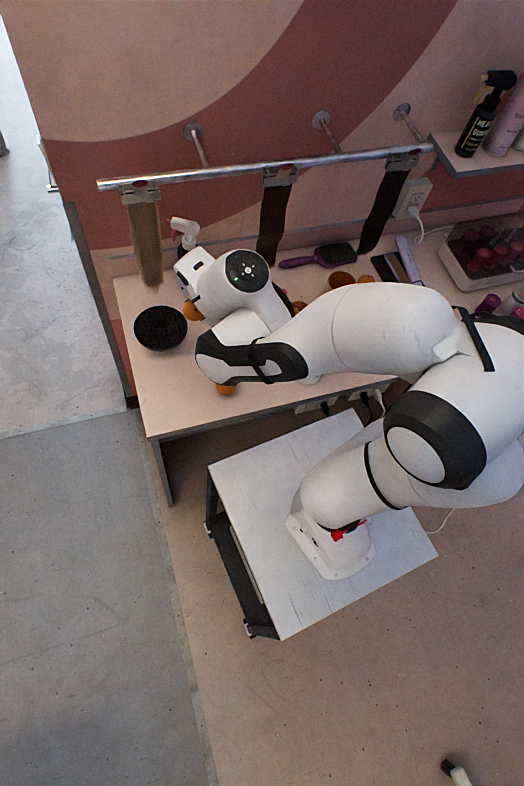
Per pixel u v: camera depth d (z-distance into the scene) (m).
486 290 1.421
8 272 2.286
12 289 2.244
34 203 2.503
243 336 0.735
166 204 1.138
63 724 1.518
